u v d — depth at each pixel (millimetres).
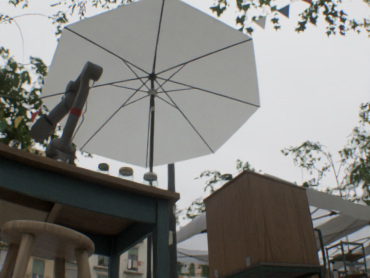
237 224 1803
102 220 1461
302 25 6716
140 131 3395
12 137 8935
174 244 3428
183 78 3022
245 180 1857
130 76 2994
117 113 3223
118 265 1570
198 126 3362
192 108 3236
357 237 7645
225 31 2402
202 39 2525
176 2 2174
